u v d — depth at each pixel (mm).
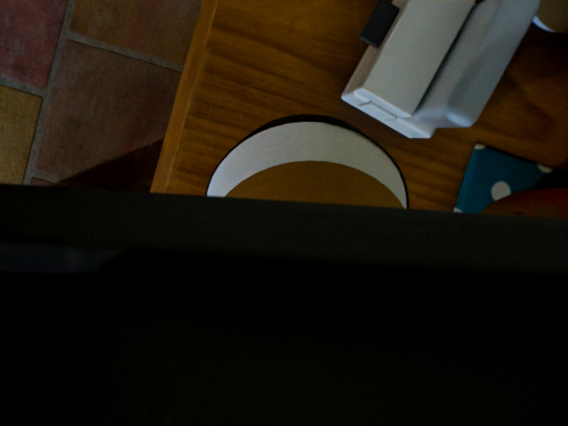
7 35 1066
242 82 362
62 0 1063
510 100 374
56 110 1091
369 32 315
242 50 359
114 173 1115
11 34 1066
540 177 381
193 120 364
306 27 360
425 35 304
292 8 357
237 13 356
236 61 360
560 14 322
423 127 333
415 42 304
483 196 379
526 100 374
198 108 363
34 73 1079
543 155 380
